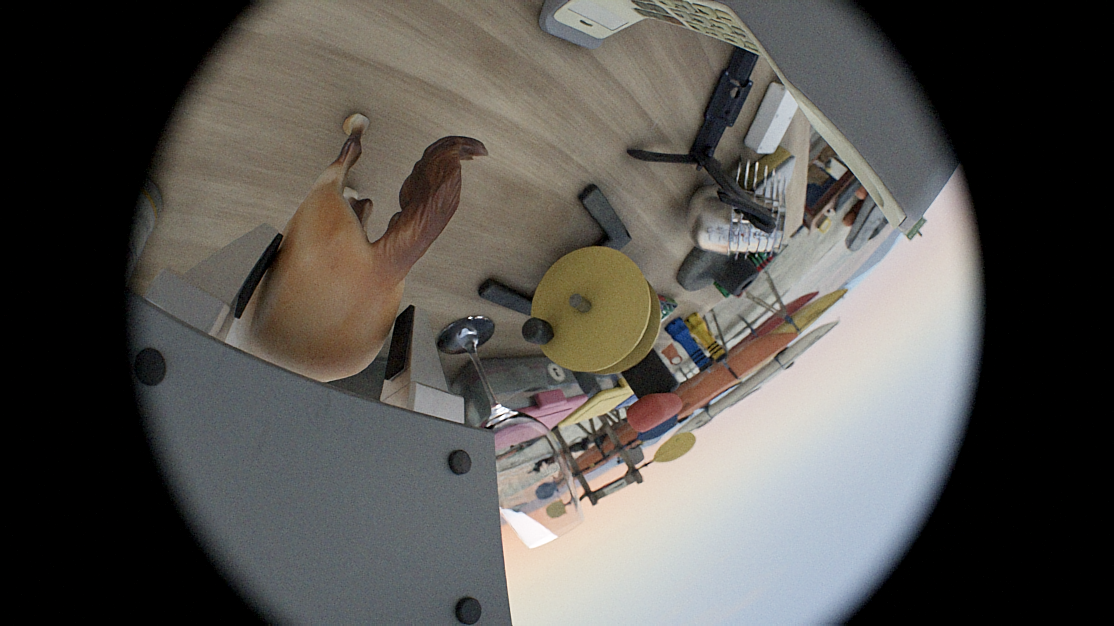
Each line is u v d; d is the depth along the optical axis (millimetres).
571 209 271
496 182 213
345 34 99
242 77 83
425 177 104
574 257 279
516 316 367
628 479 2863
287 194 141
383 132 148
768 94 249
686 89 216
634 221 330
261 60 84
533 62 155
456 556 54
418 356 101
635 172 270
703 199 307
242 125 99
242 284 60
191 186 99
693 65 198
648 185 293
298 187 142
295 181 139
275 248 76
